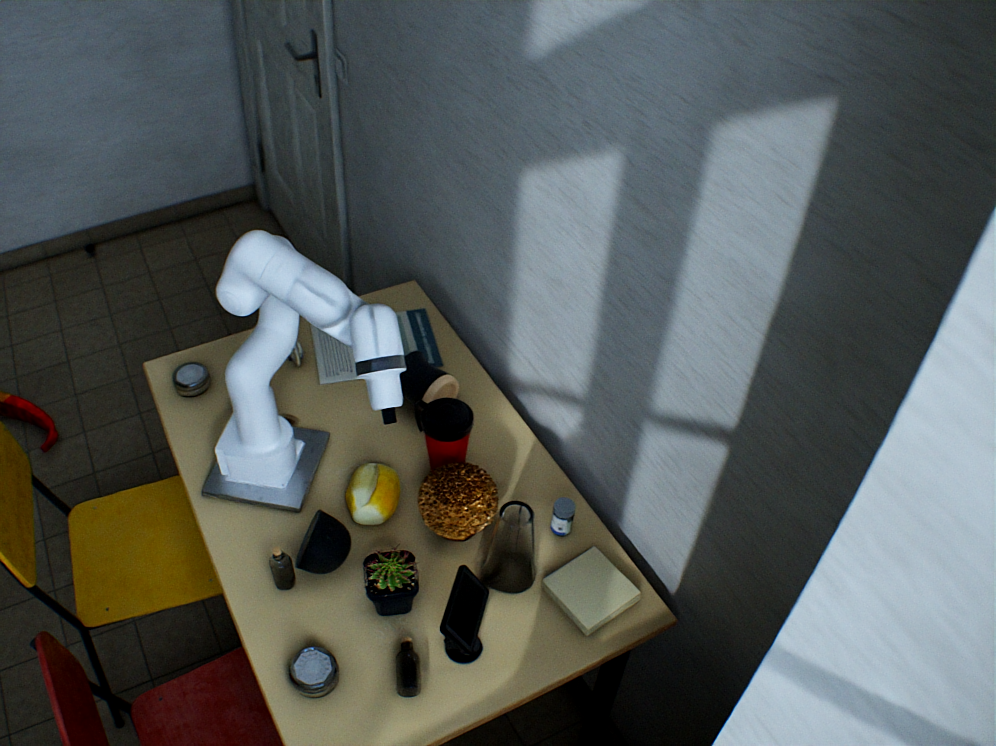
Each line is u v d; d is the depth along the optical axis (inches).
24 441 105.32
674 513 57.27
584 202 55.04
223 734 61.86
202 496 63.90
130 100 125.66
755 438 46.82
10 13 108.11
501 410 71.98
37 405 110.11
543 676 54.59
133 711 62.56
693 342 49.31
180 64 126.13
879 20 30.78
